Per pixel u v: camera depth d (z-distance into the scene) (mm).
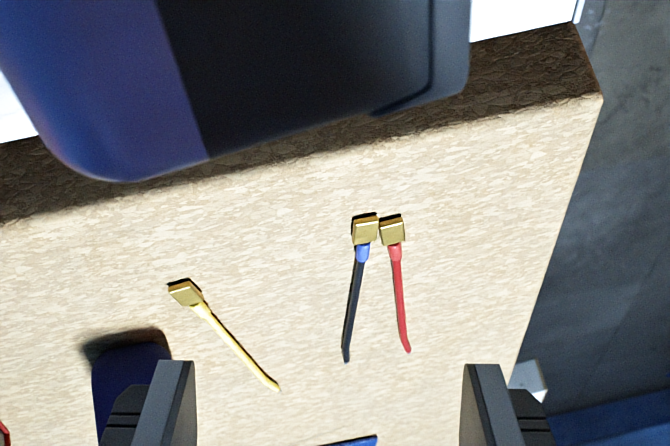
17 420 368
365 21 105
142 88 103
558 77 259
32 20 93
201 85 106
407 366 414
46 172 254
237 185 253
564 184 294
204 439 442
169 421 180
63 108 105
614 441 4267
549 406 4157
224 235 275
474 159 269
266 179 254
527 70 260
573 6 235
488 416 183
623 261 2851
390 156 257
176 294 294
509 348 423
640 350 3711
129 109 105
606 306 3175
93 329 311
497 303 371
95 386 311
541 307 3047
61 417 376
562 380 3840
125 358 314
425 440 533
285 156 253
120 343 326
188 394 196
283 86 110
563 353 3525
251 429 444
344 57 109
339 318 349
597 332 3396
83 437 402
